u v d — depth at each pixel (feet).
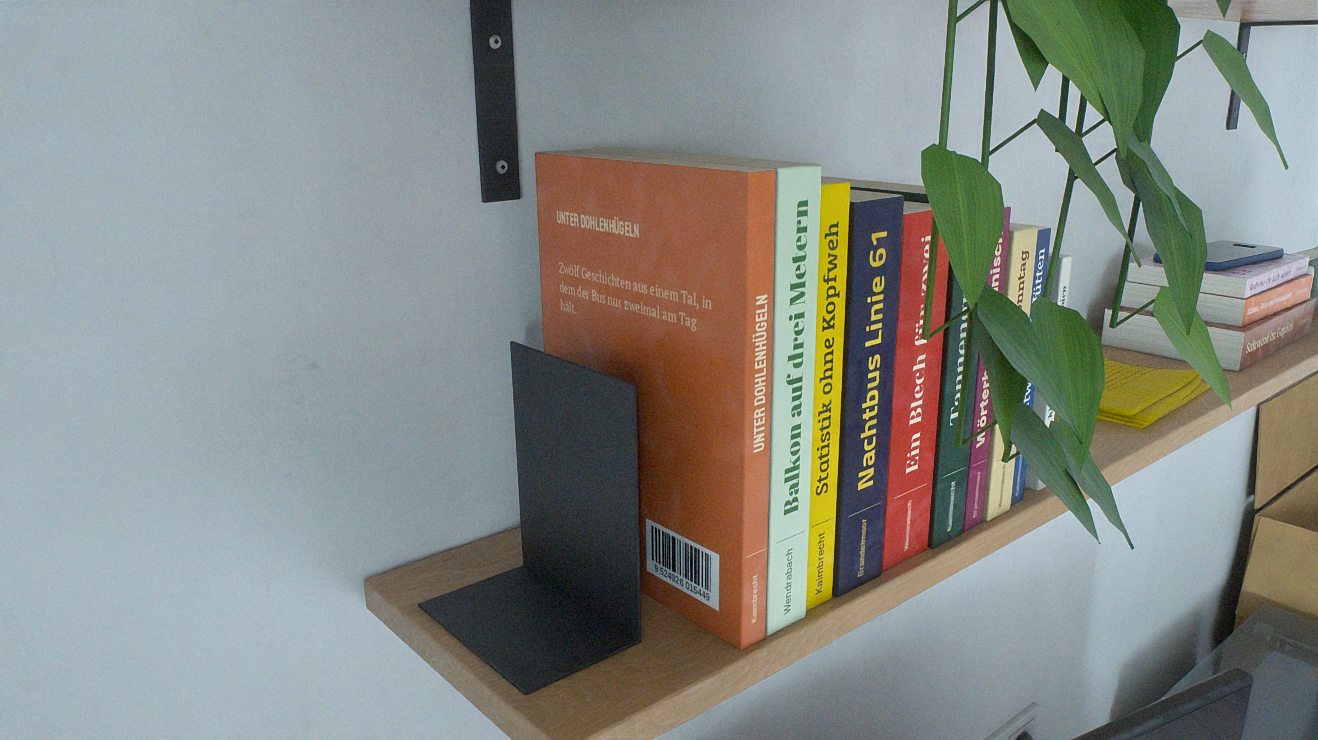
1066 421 1.204
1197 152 3.954
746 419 1.530
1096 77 1.116
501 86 1.864
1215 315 3.205
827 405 1.677
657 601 1.811
